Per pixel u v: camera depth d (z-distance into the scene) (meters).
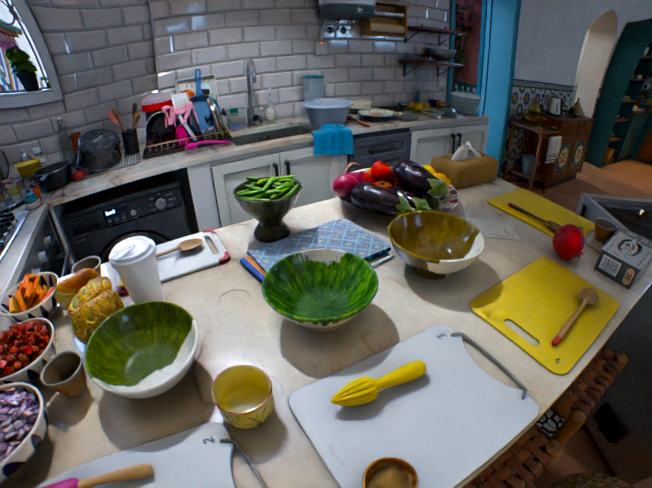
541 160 3.508
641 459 0.977
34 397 0.400
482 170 1.168
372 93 2.359
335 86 2.201
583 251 0.820
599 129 4.366
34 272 0.893
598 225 0.839
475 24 3.516
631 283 0.663
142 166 1.459
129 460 0.383
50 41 1.330
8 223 0.975
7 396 0.381
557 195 3.510
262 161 1.663
